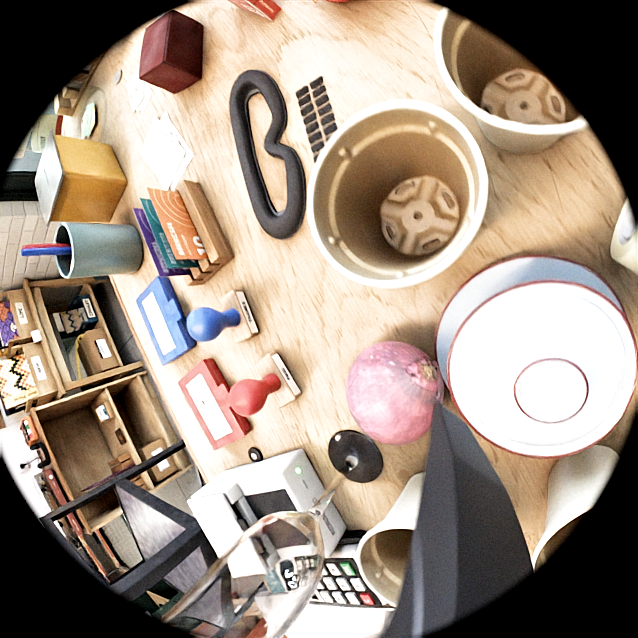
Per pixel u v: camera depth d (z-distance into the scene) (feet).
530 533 0.690
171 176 1.128
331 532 0.936
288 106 0.834
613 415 0.415
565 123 0.507
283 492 0.915
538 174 0.570
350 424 0.923
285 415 1.054
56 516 3.375
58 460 5.876
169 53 0.843
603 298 0.402
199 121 1.019
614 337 0.394
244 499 1.026
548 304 0.438
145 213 0.945
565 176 0.543
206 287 1.144
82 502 3.758
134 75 1.165
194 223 1.006
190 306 1.214
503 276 0.615
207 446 1.338
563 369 0.396
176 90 1.031
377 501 0.923
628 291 0.514
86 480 6.124
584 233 0.546
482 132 0.608
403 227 0.730
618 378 0.393
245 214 0.985
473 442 0.193
